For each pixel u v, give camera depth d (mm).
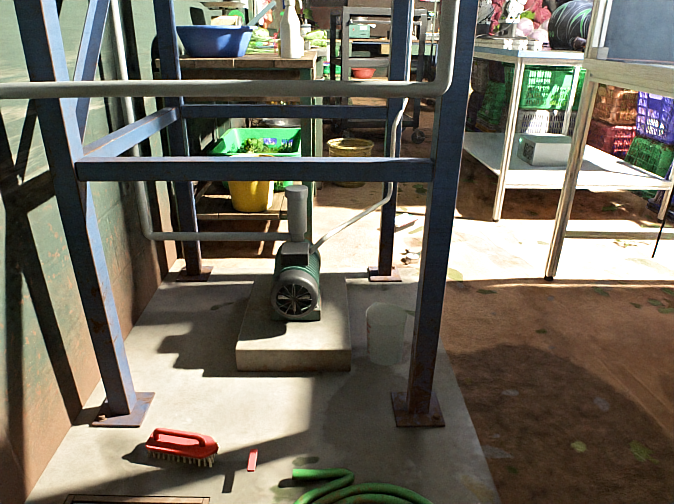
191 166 896
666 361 1377
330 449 1079
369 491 962
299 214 1438
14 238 909
